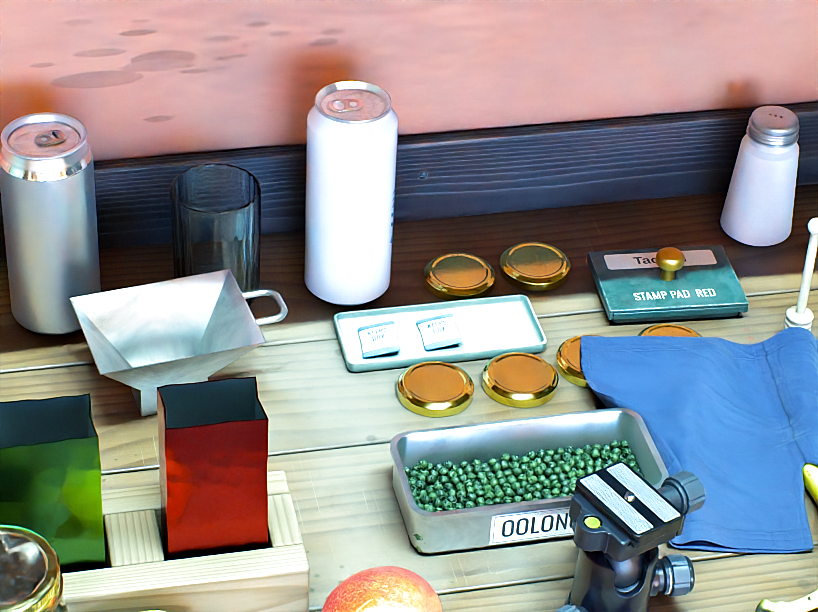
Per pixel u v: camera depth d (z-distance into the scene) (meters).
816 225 1.446
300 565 1.214
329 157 1.437
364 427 1.413
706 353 1.471
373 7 1.504
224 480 1.189
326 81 1.534
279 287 1.537
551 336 1.505
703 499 1.245
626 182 1.637
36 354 1.460
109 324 1.409
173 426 1.207
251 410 1.212
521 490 1.346
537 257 1.568
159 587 1.196
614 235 1.613
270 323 1.501
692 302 1.518
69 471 1.158
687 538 1.327
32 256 1.427
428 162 1.581
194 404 1.199
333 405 1.430
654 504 1.215
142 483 1.356
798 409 1.418
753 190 1.577
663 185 1.648
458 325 1.505
